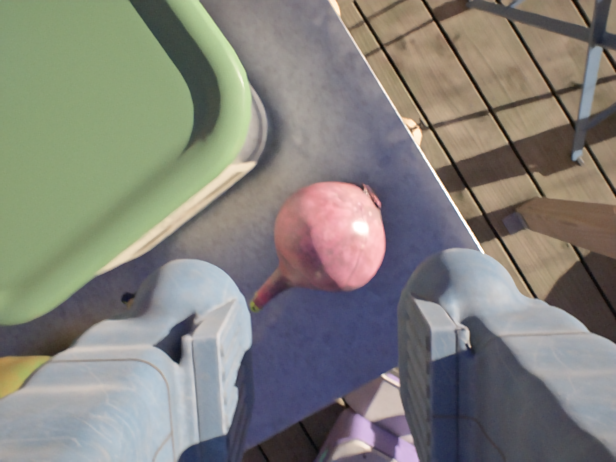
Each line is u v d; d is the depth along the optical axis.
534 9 1.106
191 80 0.230
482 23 1.125
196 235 0.392
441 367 0.106
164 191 0.235
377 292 0.375
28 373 0.350
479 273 0.124
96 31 0.235
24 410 0.081
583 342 0.099
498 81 1.132
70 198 0.245
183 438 0.109
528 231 1.153
